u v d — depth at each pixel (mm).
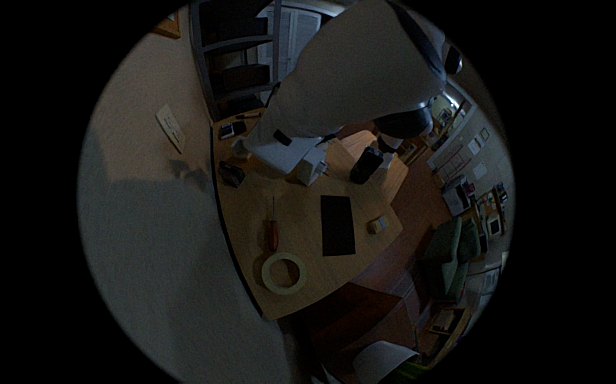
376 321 174
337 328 228
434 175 1631
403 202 1348
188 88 226
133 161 57
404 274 908
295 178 385
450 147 1165
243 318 152
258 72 516
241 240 291
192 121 275
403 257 1010
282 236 305
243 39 252
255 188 360
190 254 134
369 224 331
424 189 1524
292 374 74
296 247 295
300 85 71
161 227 94
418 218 1251
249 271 258
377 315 195
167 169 136
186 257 121
